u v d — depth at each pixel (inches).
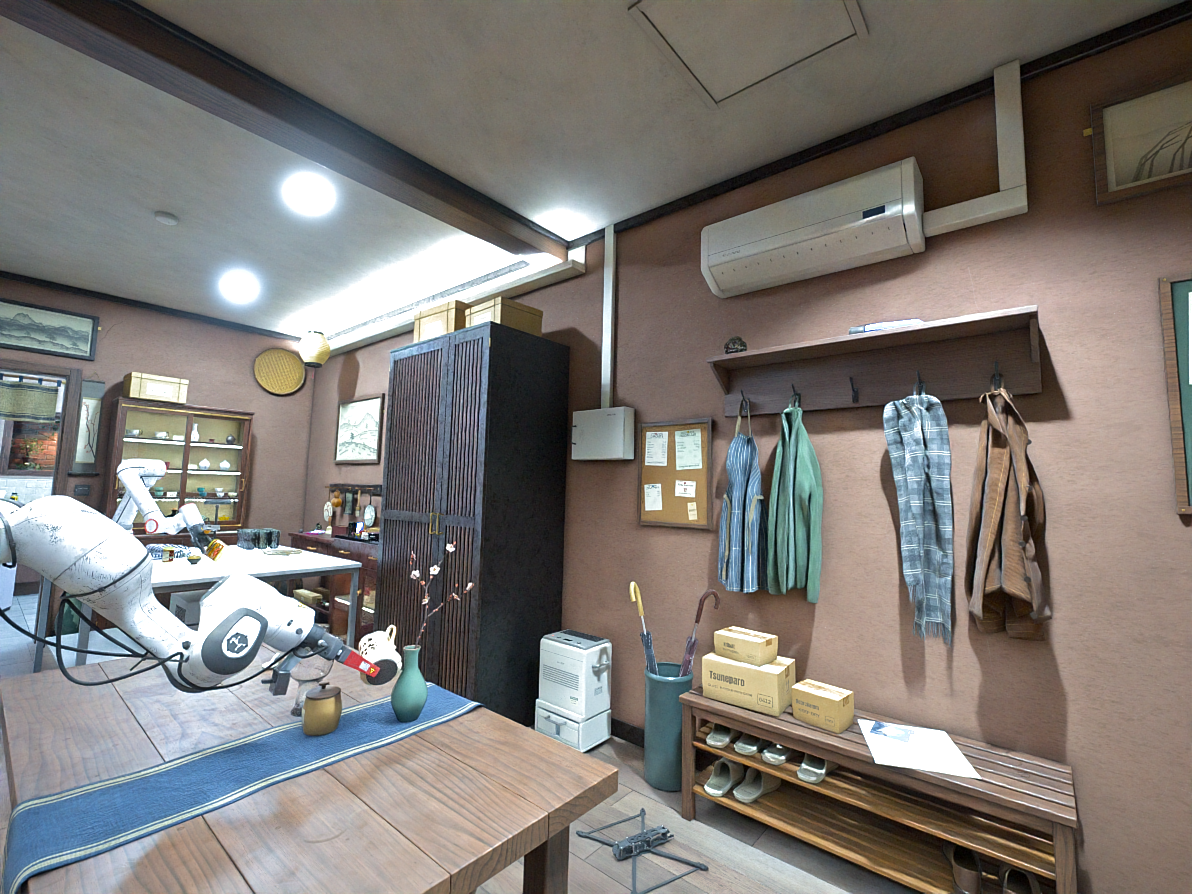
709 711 78.06
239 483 187.56
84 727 42.10
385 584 122.83
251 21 67.92
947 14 64.53
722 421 96.85
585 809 35.03
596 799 35.91
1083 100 67.96
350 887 26.07
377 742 40.71
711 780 80.36
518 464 109.81
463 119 85.04
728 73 74.12
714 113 82.31
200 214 117.43
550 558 115.77
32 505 31.35
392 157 92.44
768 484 90.23
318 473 207.27
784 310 91.14
